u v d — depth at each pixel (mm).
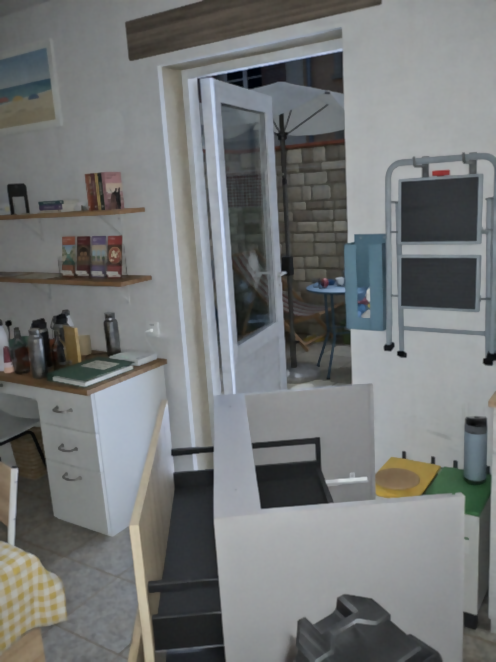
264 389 3852
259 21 2514
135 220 3130
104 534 2995
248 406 2074
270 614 1357
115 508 2972
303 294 6661
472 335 2346
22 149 3465
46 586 1509
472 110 2173
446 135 2238
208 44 2682
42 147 3376
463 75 2164
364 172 2433
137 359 3088
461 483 2306
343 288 5063
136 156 3035
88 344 3392
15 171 3537
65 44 3123
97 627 2349
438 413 2487
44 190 3442
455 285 2199
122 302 3307
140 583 1326
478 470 2268
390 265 2334
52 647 2259
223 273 3242
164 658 1859
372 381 2614
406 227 2252
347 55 2368
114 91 3020
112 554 2823
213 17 2623
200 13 2652
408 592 1363
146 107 2936
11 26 3300
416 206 2220
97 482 2905
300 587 1346
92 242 3184
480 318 2316
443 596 1370
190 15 2680
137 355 3161
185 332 3155
